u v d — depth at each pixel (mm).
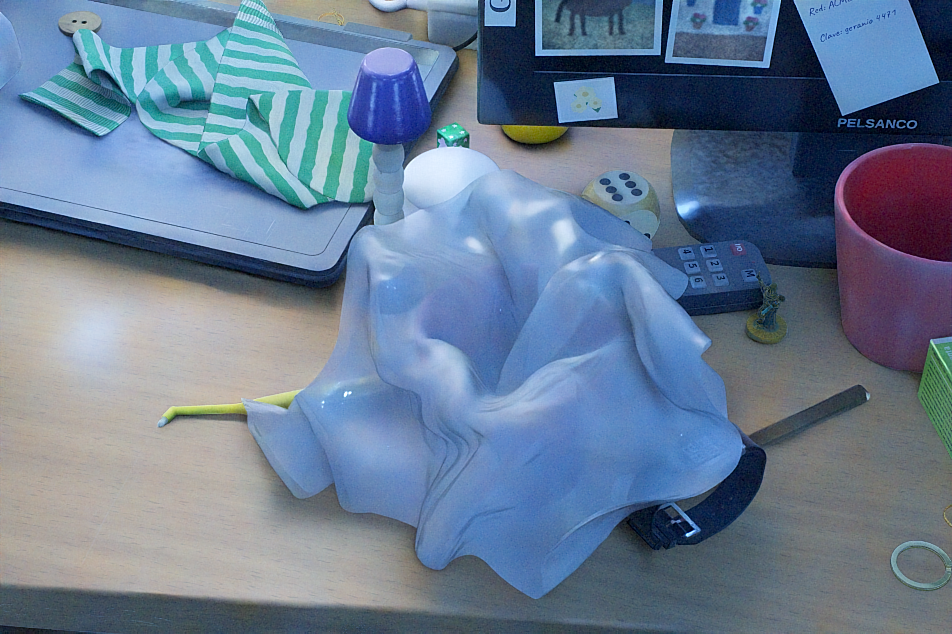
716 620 927
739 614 930
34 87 1214
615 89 1118
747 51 1094
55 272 1118
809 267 1121
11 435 1018
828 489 992
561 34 1091
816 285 1113
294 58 1221
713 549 961
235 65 1199
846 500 986
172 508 979
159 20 1272
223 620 945
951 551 961
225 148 1141
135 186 1139
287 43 1253
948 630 923
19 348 1069
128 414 1030
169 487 990
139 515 976
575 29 1088
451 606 932
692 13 1078
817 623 926
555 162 1199
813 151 1154
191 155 1161
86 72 1174
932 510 981
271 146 1147
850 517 977
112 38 1256
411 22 1317
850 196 1047
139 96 1190
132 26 1267
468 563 953
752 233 1129
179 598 937
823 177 1168
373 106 992
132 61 1231
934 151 1056
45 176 1145
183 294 1104
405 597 936
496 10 1081
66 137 1175
